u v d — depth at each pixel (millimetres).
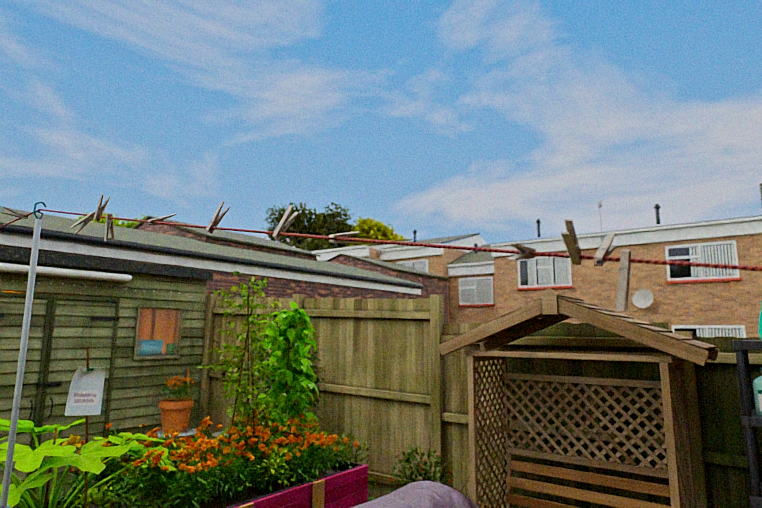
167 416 5990
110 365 6019
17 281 5368
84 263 5806
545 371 4316
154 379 6436
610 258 716
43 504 2374
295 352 3915
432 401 4817
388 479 5031
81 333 5800
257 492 3007
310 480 3304
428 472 4463
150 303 6478
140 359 6291
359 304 5596
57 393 5569
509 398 4467
